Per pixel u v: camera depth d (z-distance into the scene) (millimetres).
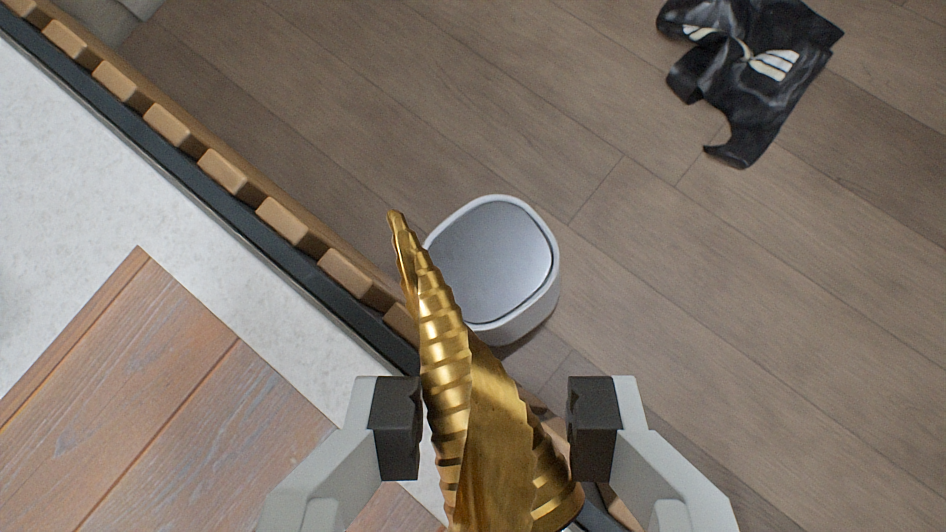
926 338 1146
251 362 358
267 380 355
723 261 1221
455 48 1391
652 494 131
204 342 364
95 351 372
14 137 411
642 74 1321
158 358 366
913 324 1154
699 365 1187
